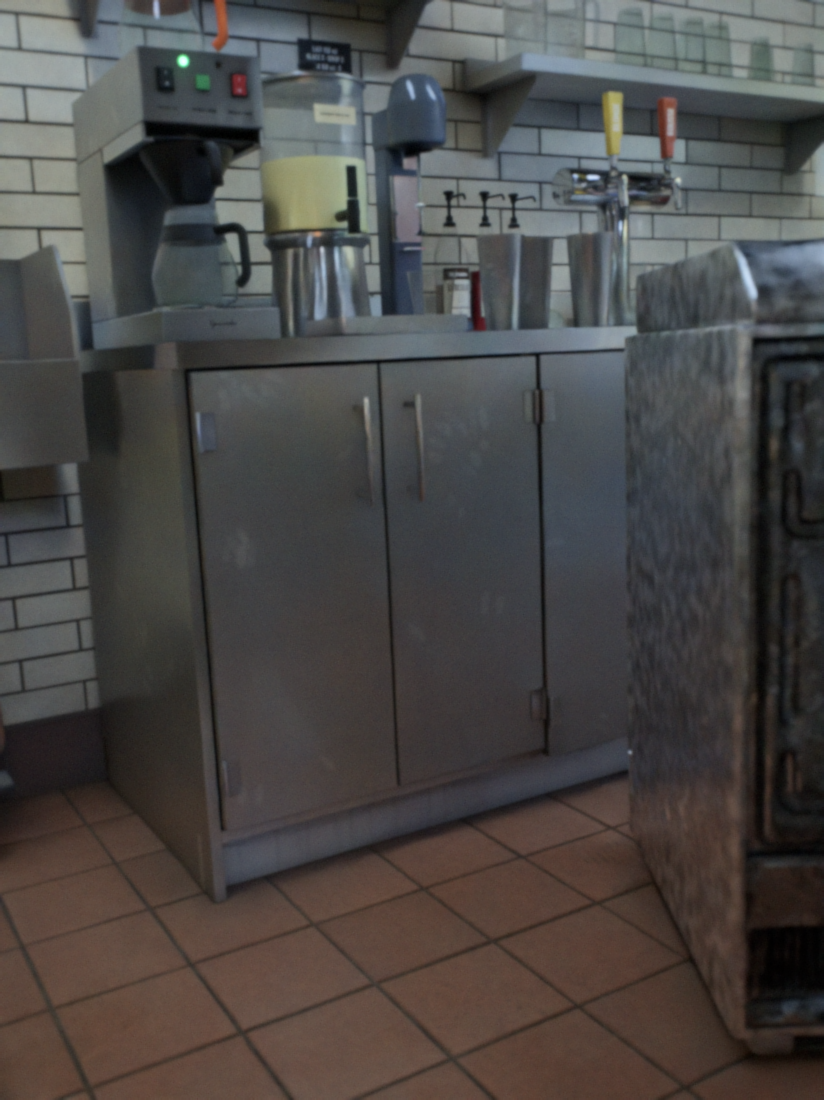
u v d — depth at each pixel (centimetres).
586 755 221.8
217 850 178.1
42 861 197.5
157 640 188.5
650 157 288.8
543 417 195.8
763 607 124.0
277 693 177.3
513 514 196.4
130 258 200.9
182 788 186.9
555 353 200.7
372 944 164.6
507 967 156.9
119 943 168.2
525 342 192.4
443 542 189.6
